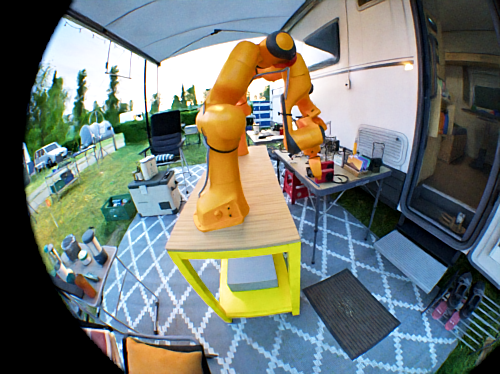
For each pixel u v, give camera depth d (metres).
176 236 0.422
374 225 1.486
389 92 1.027
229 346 0.454
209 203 0.490
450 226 0.709
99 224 0.953
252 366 0.357
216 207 0.493
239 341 0.499
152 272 0.778
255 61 0.483
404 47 0.803
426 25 0.678
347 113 1.506
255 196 0.701
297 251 0.488
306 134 0.681
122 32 0.744
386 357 0.345
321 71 1.777
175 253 0.378
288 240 0.464
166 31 1.290
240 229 0.500
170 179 1.548
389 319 0.583
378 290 0.815
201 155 3.617
